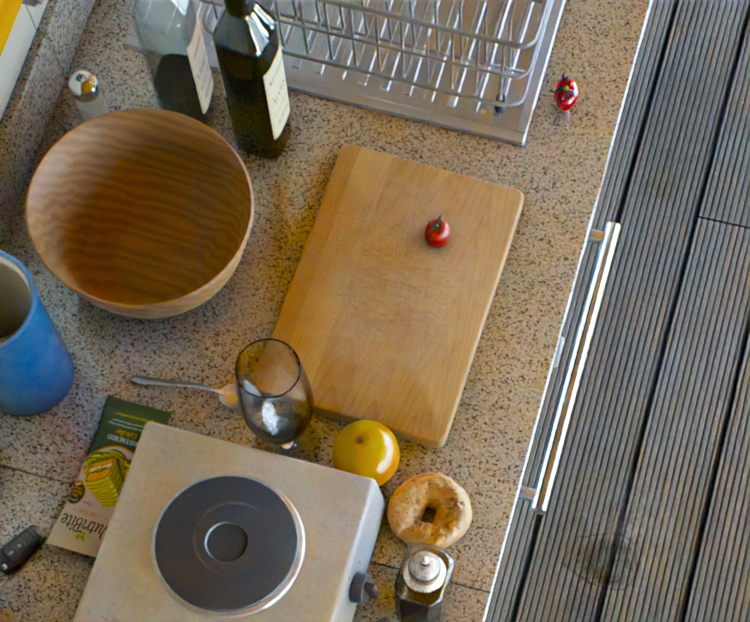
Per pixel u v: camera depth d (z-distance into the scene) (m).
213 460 1.226
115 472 1.276
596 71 1.451
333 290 1.342
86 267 1.337
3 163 1.342
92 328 1.350
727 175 2.462
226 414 1.322
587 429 2.303
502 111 1.426
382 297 1.340
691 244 2.419
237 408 1.310
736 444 2.296
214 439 1.233
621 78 1.448
